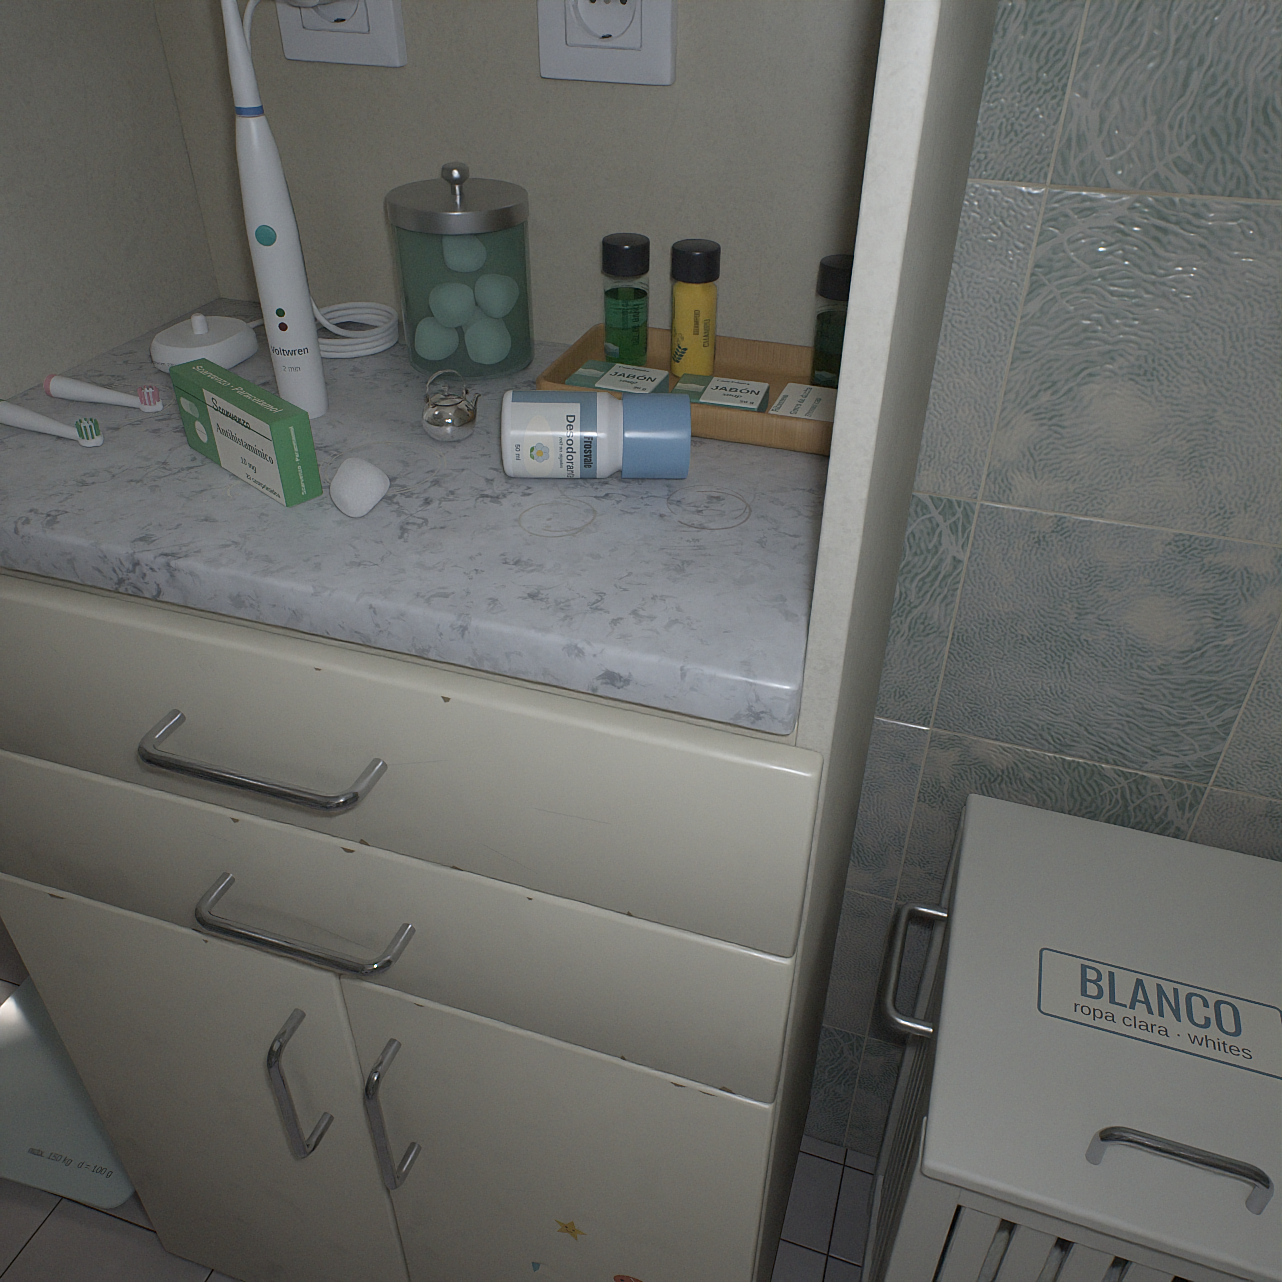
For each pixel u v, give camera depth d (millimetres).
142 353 741
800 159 654
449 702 504
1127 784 838
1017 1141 608
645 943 557
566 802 517
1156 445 691
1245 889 761
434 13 675
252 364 728
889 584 693
